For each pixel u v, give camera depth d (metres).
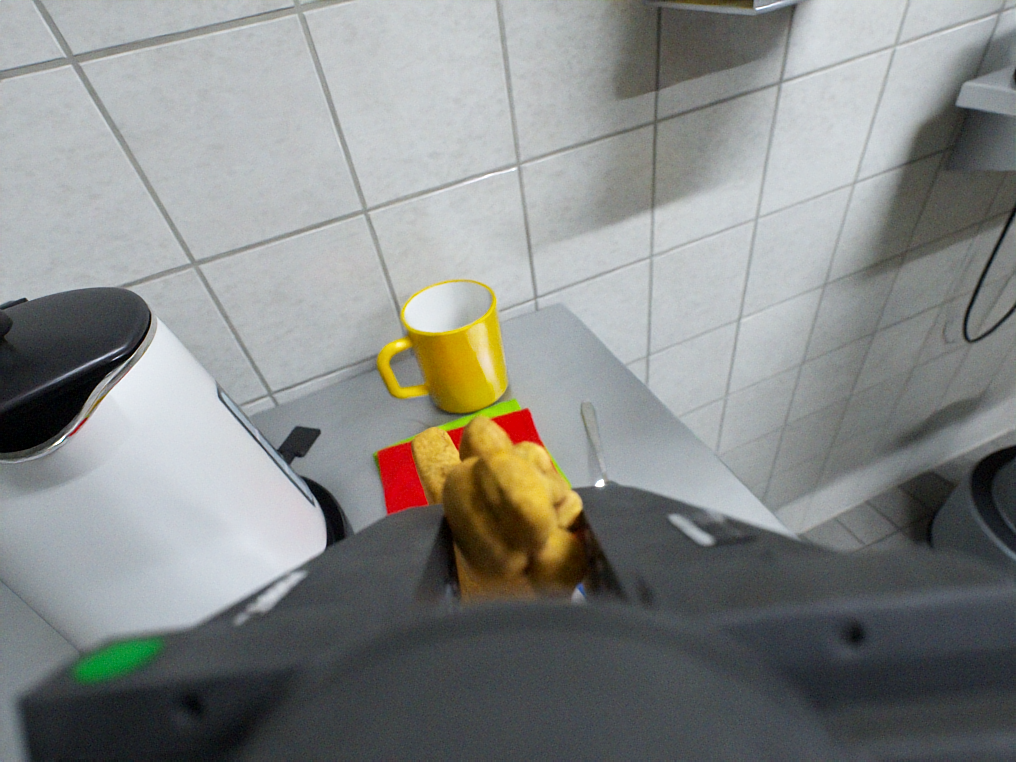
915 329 0.962
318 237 0.482
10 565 0.244
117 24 0.355
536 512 0.096
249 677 0.054
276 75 0.402
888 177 0.709
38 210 0.397
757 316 0.775
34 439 0.318
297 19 0.388
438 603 0.104
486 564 0.113
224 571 0.289
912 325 0.950
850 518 1.320
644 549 0.090
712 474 0.401
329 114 0.429
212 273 0.466
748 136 0.590
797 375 0.906
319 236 0.482
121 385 0.236
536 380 0.509
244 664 0.055
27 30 0.342
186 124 0.399
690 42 0.505
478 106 0.468
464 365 0.450
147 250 0.437
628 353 0.719
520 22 0.442
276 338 0.523
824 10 0.537
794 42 0.545
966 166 0.713
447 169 0.489
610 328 0.681
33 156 0.378
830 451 1.122
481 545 0.108
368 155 0.458
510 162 0.507
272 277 0.487
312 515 0.361
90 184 0.399
